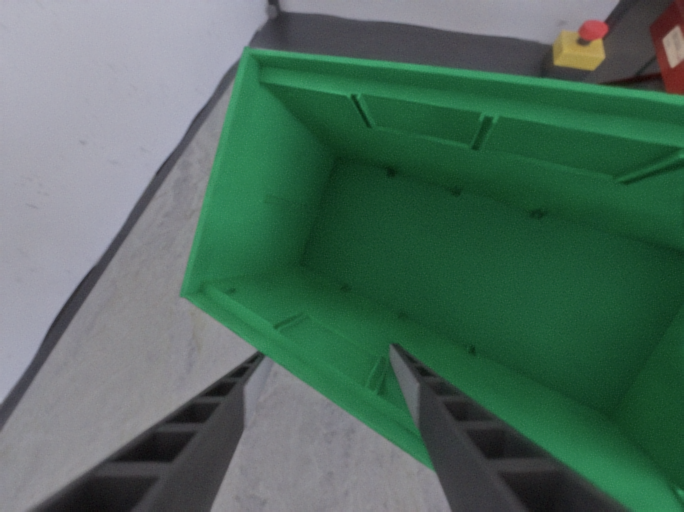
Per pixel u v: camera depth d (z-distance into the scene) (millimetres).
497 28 501
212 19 439
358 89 103
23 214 268
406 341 161
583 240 158
